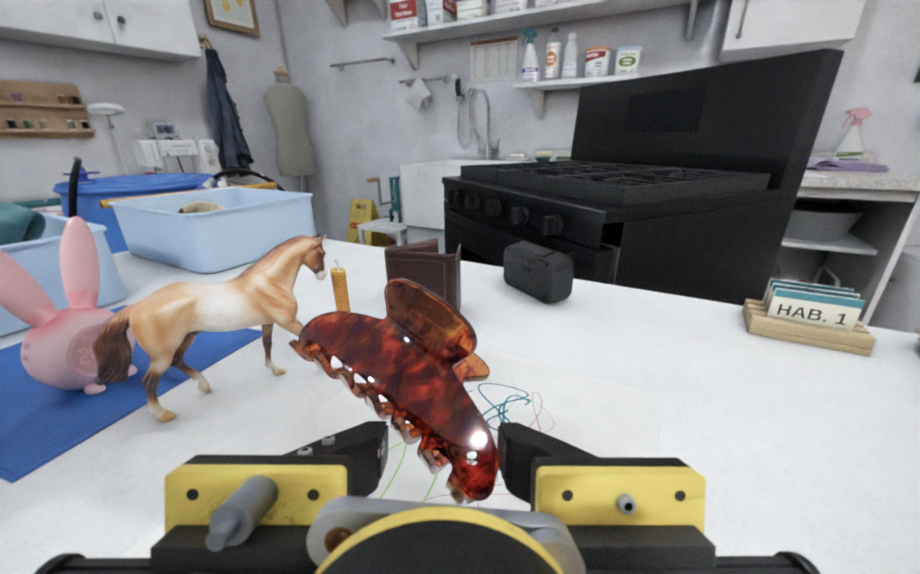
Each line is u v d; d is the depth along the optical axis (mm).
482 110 2399
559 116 2192
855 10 1330
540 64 2147
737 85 986
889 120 1579
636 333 511
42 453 326
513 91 2268
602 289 656
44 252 541
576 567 73
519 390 400
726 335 503
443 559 58
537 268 598
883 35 1509
